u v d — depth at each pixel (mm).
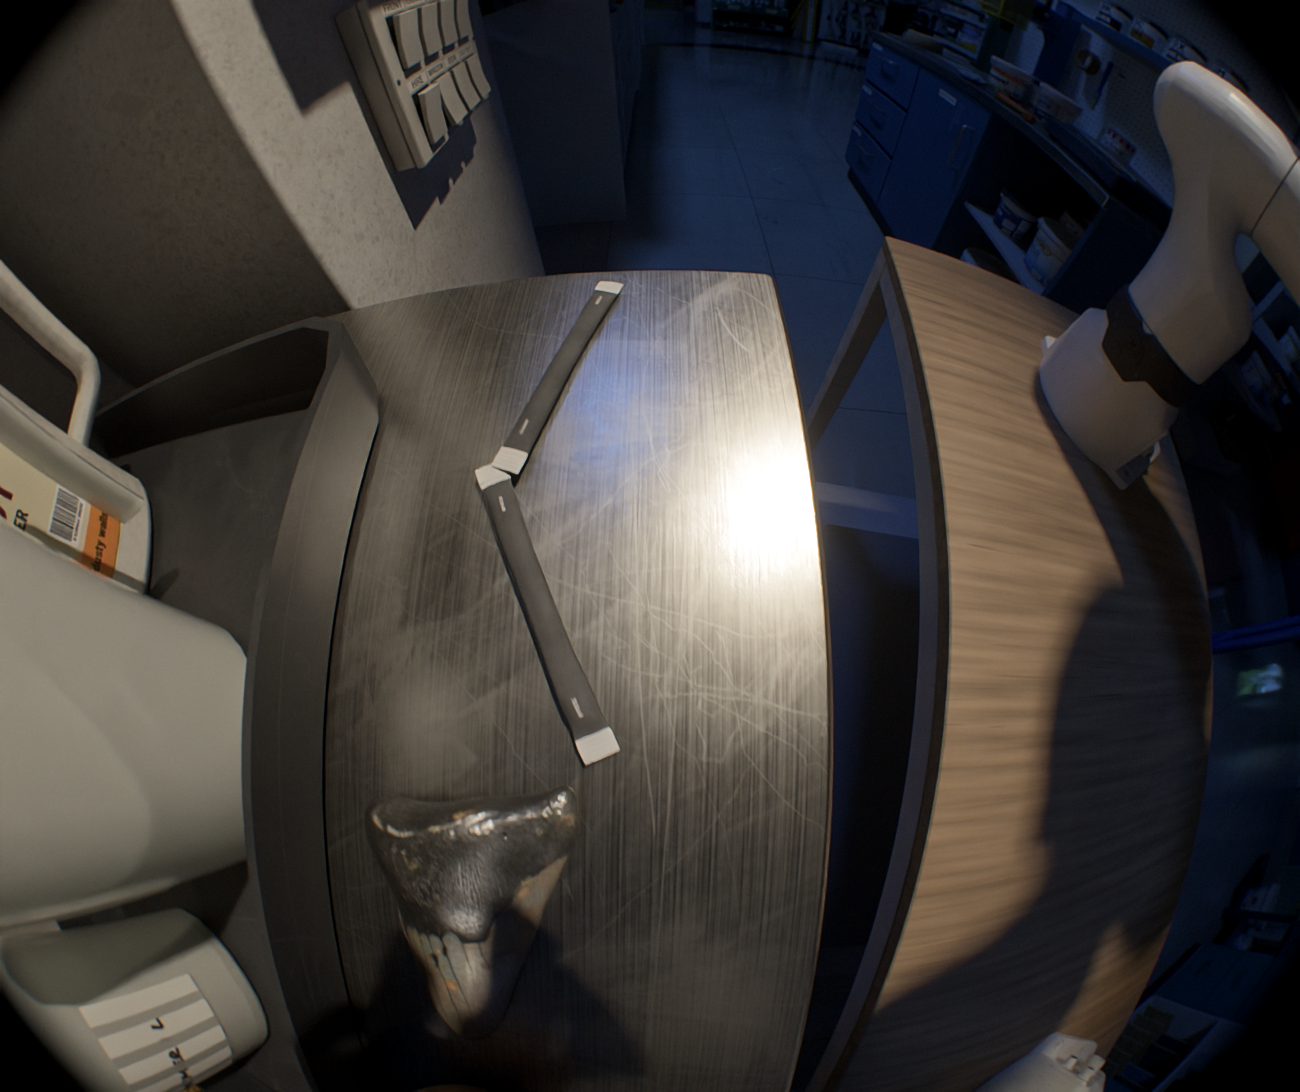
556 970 106
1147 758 196
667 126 1911
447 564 156
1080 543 266
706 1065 88
